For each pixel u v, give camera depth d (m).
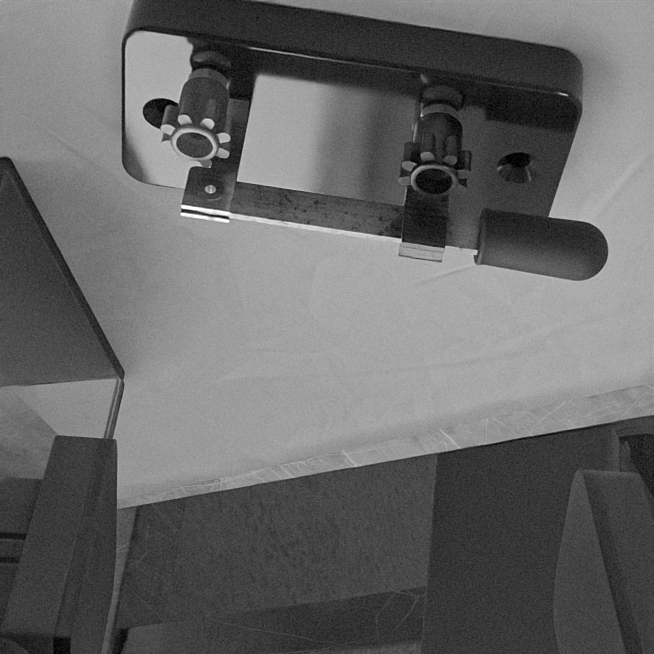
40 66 0.311
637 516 0.172
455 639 0.475
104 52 0.306
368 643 0.528
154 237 0.348
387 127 0.297
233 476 0.425
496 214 0.287
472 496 0.504
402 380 0.380
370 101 0.292
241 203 0.289
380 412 0.392
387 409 0.390
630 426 1.104
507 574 0.481
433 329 0.363
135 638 0.576
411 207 0.291
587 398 0.379
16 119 0.323
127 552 0.596
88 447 0.176
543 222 0.287
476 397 0.382
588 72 0.296
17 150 0.331
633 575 0.163
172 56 0.289
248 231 0.343
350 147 0.302
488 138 0.296
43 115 0.321
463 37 0.291
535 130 0.293
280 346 0.375
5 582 0.160
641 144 0.309
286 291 0.358
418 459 1.022
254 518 0.808
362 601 0.540
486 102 0.289
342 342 0.371
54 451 0.174
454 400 0.384
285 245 0.345
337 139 0.301
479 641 0.471
